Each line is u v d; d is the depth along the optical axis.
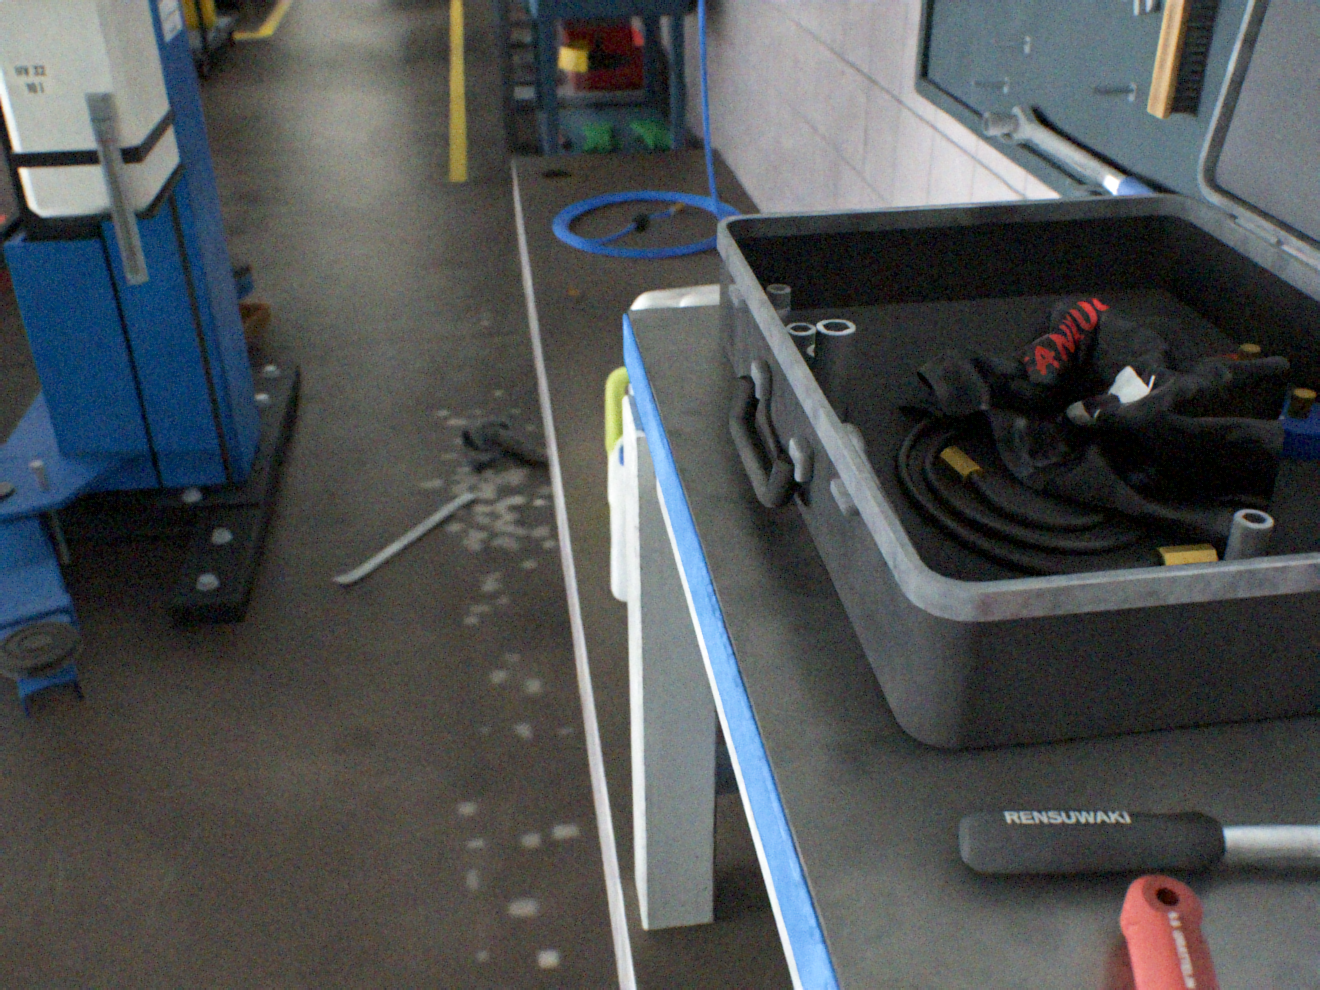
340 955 1.647
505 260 3.930
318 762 1.965
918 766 0.652
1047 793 0.634
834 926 0.563
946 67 2.069
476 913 1.705
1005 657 0.631
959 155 2.086
